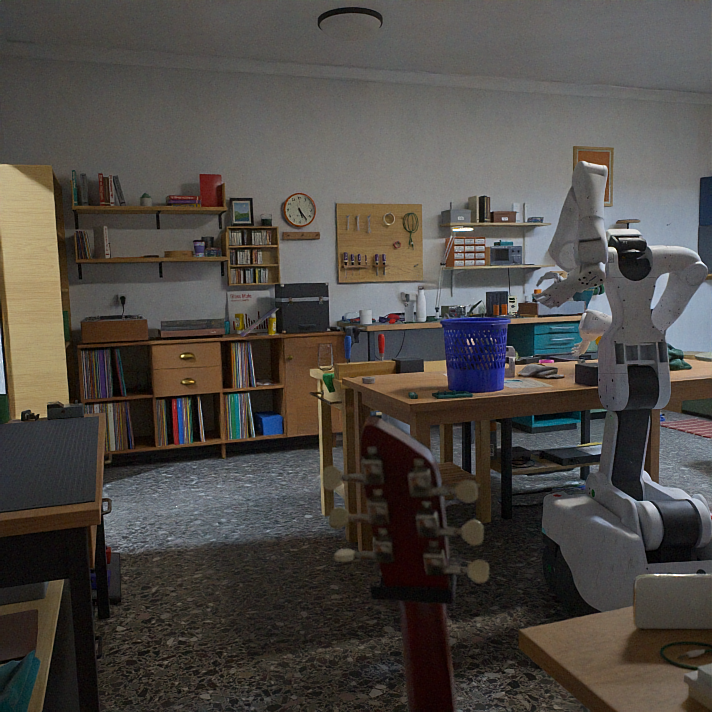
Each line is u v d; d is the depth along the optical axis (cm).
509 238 590.3
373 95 540.7
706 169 648.5
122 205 471.6
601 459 263.1
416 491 56.8
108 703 205.0
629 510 228.5
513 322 519.5
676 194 640.5
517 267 565.6
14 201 394.0
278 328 509.9
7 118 463.1
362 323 504.9
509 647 230.0
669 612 88.1
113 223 490.2
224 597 272.8
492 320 275.8
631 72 562.2
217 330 475.5
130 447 468.0
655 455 359.5
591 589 232.8
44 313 404.6
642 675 78.7
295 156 526.1
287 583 284.0
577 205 238.5
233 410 487.9
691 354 623.7
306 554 314.0
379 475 56.9
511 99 578.3
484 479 345.8
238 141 511.8
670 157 634.4
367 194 547.0
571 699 200.8
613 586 225.3
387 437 56.5
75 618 147.8
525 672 215.2
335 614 256.3
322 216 537.2
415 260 562.0
